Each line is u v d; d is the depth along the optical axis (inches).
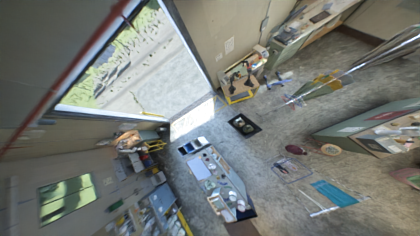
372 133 58.03
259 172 105.70
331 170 87.33
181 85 155.26
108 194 101.93
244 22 62.27
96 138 101.48
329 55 97.25
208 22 52.67
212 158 90.99
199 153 95.89
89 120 75.97
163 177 142.89
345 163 84.94
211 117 131.76
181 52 163.35
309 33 78.66
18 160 78.66
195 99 143.54
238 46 78.40
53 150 88.13
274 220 96.68
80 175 99.70
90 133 90.68
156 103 168.99
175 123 150.54
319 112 94.74
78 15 25.88
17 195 68.87
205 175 90.96
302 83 102.04
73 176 93.56
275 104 108.11
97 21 28.46
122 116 90.44
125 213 99.33
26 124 33.33
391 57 54.82
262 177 104.25
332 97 92.83
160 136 157.48
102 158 120.33
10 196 64.17
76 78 45.97
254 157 108.98
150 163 144.28
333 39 97.66
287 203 94.86
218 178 86.02
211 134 128.97
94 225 82.75
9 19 22.43
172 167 143.17
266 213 99.48
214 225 114.71
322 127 92.73
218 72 92.33
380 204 76.07
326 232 83.96
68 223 75.10
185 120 145.05
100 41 33.27
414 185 66.26
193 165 96.17
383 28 77.97
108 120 86.06
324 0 75.19
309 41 95.97
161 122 135.86
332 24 88.89
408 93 77.79
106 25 21.96
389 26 75.52
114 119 84.22
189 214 126.37
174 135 148.57
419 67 77.46
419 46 47.25
